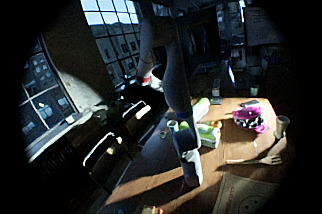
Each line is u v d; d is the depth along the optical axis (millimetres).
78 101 1937
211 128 774
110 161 1042
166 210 544
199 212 500
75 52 1862
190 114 446
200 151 795
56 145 1521
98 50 2247
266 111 929
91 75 2132
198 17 3213
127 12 3031
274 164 563
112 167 1045
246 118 770
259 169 579
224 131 911
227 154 718
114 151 1094
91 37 2102
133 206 595
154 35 352
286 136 1436
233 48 7884
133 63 3284
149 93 3497
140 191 661
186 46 3765
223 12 7399
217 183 591
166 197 600
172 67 411
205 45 3377
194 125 464
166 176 706
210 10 3008
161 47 4084
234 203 458
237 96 1244
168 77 416
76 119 1752
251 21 2597
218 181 598
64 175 1612
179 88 411
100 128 2284
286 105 1928
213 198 535
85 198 1452
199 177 591
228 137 828
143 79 631
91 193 1507
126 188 697
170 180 677
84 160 844
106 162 1004
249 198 452
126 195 657
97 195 1466
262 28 2588
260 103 1038
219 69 2135
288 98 2063
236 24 5727
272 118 845
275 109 1940
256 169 584
